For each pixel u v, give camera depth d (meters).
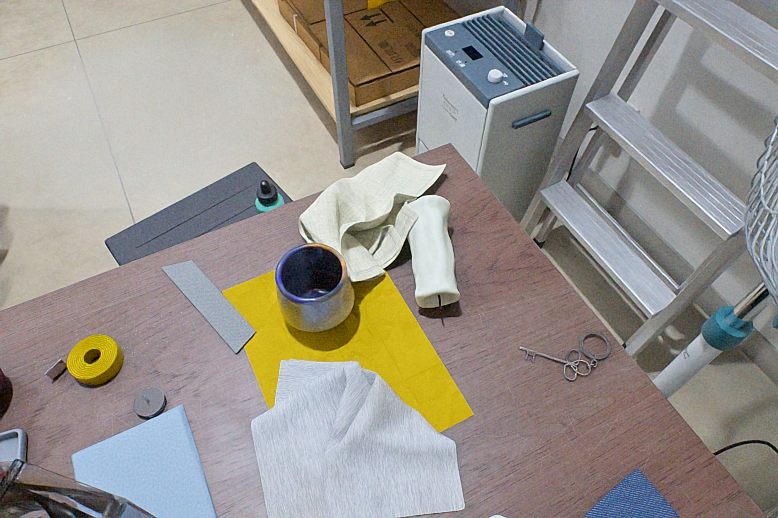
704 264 1.096
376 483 0.465
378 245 0.609
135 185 1.679
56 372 0.521
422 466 0.475
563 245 1.553
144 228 0.993
